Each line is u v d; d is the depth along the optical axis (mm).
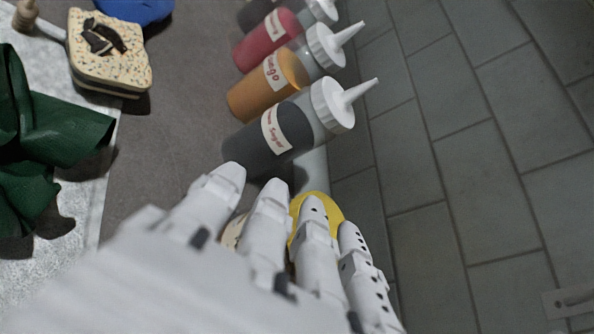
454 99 379
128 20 335
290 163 525
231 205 94
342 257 126
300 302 59
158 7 370
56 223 234
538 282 259
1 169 190
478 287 291
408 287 335
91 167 272
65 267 229
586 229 248
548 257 261
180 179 348
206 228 68
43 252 220
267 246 83
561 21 319
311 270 90
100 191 272
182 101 389
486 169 326
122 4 327
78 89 279
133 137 320
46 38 272
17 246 207
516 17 359
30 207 186
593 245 240
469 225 317
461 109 369
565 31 313
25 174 206
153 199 314
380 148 426
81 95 285
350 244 127
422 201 360
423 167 375
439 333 298
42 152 215
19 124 200
